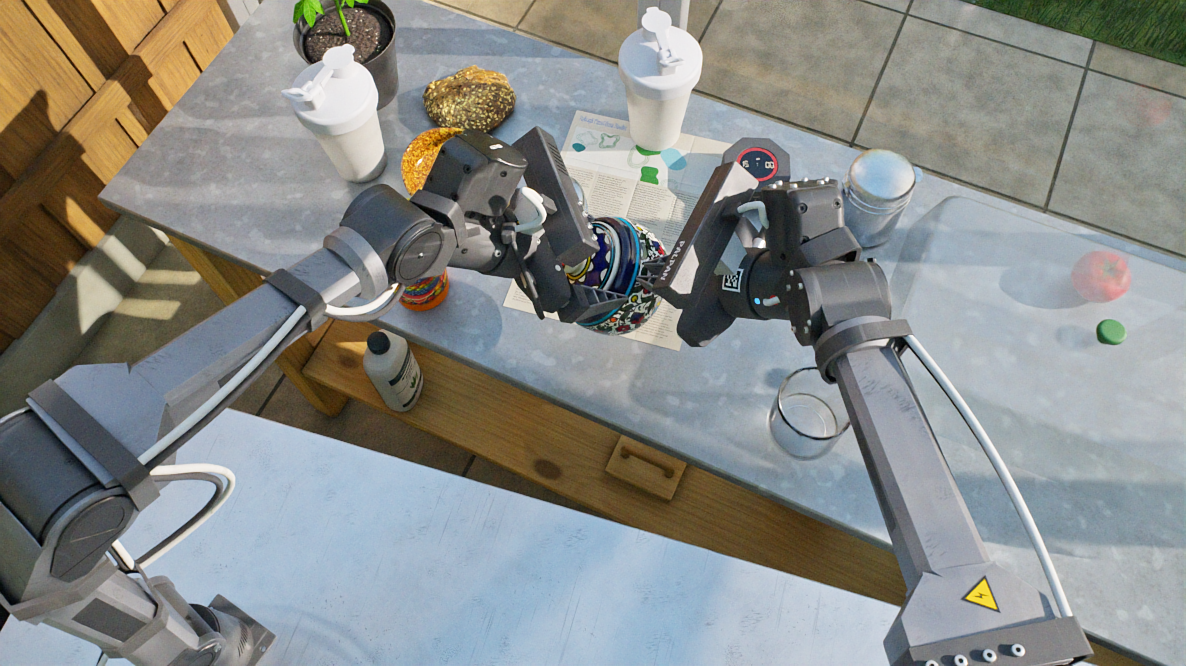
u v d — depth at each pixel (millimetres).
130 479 503
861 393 560
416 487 932
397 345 1408
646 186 1090
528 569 891
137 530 920
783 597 872
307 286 597
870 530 896
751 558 1423
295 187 1106
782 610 866
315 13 1025
